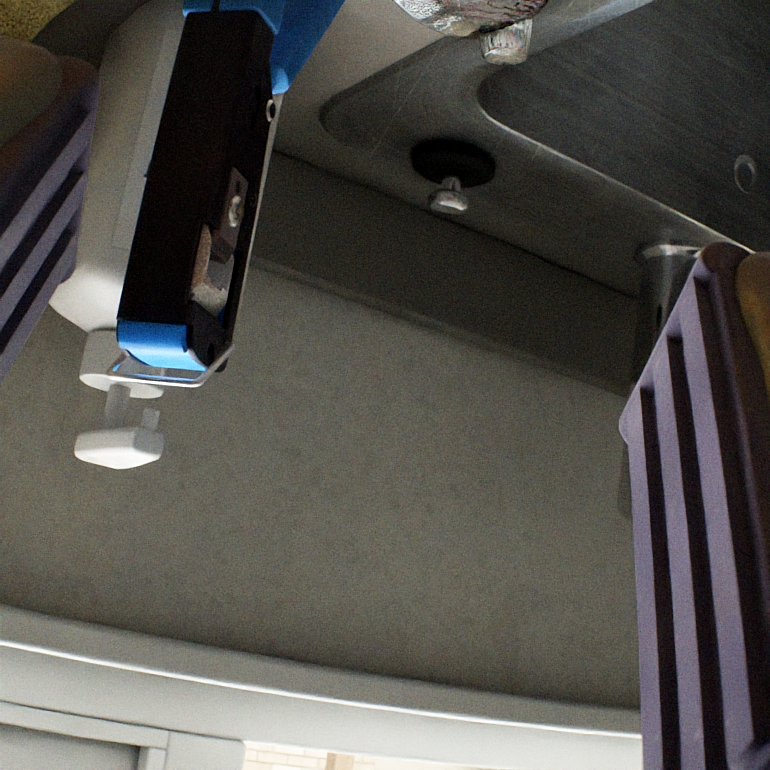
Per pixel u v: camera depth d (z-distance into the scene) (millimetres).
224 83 354
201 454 612
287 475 638
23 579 553
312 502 645
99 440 470
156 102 478
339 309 667
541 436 737
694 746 54
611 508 763
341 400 662
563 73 586
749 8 669
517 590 714
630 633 762
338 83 552
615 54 606
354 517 658
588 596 745
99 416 584
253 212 372
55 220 70
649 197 614
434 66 516
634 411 79
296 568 635
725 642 54
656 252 667
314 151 632
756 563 55
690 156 633
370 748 798
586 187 614
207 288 348
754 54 669
